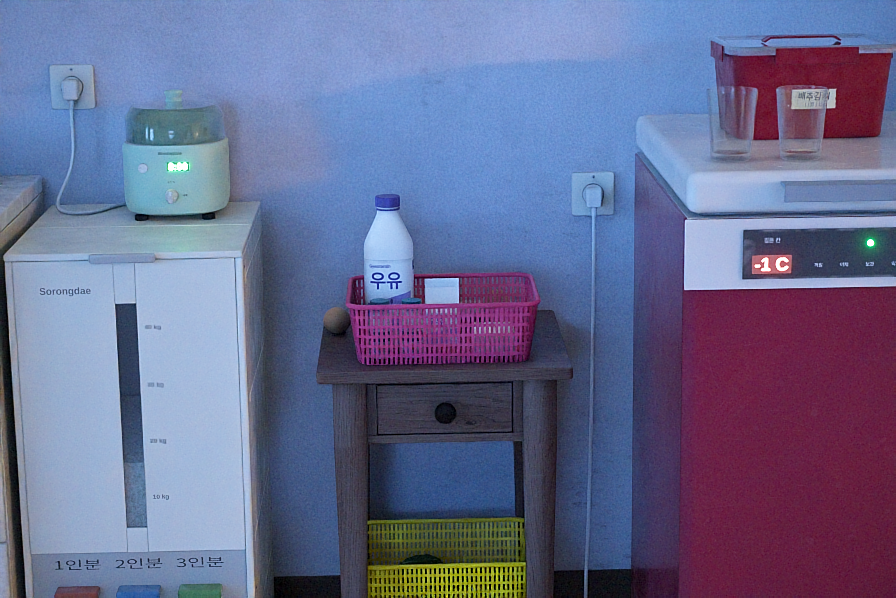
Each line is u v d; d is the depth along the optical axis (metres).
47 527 3.056
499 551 3.417
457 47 3.347
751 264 2.720
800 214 2.732
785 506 2.809
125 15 3.320
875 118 2.986
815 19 3.353
